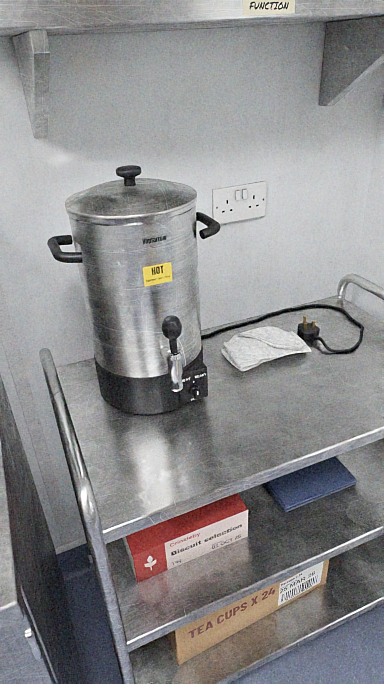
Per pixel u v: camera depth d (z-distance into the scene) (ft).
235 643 3.852
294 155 3.817
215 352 3.684
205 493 2.527
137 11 2.146
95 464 2.741
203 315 4.213
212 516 3.290
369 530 3.476
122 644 2.842
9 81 2.854
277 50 3.379
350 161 4.051
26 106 2.945
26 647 2.158
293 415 3.015
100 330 2.855
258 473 2.626
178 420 3.029
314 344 3.711
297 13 2.420
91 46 2.931
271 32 3.306
